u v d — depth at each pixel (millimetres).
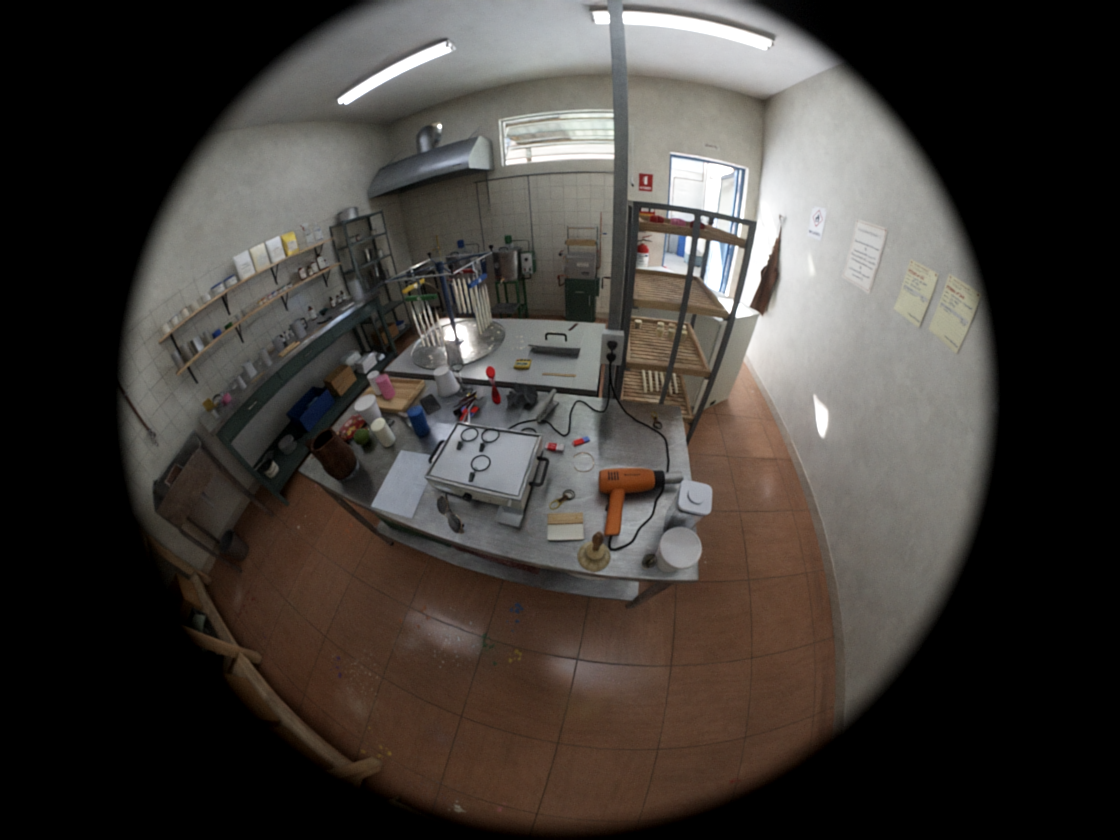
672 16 474
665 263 6017
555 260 3070
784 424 1797
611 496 694
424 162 2019
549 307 3512
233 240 942
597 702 719
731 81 1096
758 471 1598
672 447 856
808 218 1282
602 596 981
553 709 700
